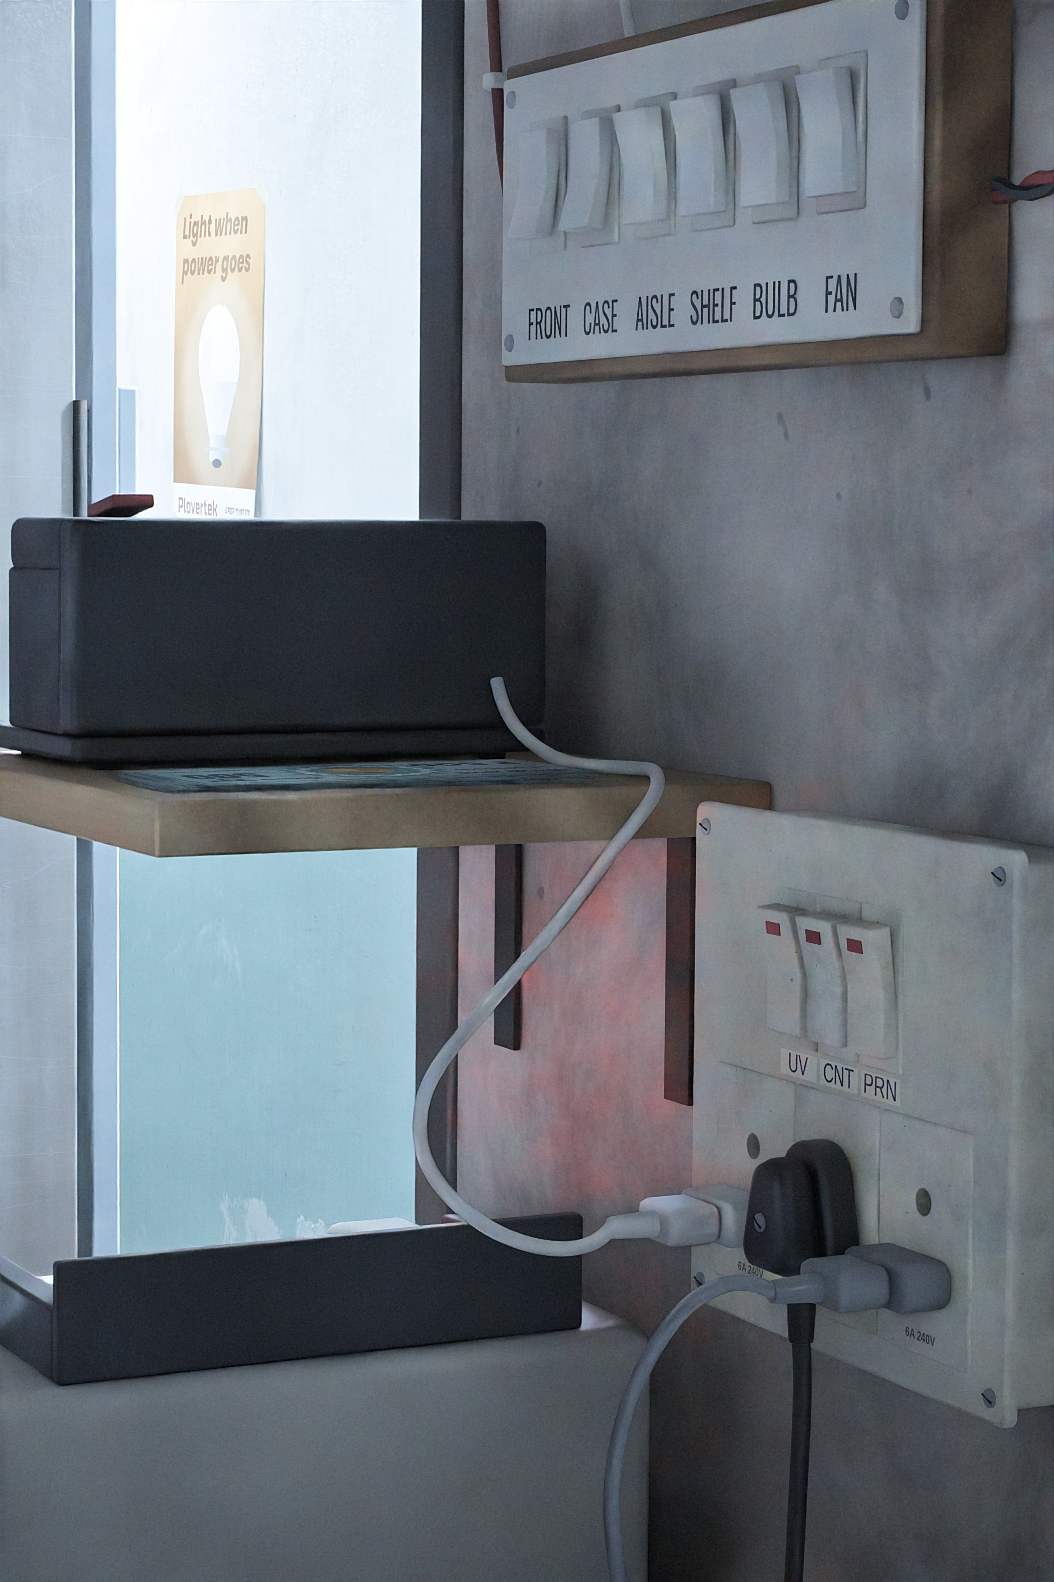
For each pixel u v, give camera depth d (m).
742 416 1.193
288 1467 1.127
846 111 1.056
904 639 1.105
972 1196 1.006
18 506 2.105
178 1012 4.510
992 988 0.994
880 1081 1.049
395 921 3.888
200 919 4.430
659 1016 1.258
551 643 1.327
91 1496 1.097
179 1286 1.111
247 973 4.291
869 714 1.125
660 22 1.236
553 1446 1.171
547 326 1.252
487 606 1.259
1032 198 1.018
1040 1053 0.995
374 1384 1.139
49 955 2.136
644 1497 1.190
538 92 1.253
